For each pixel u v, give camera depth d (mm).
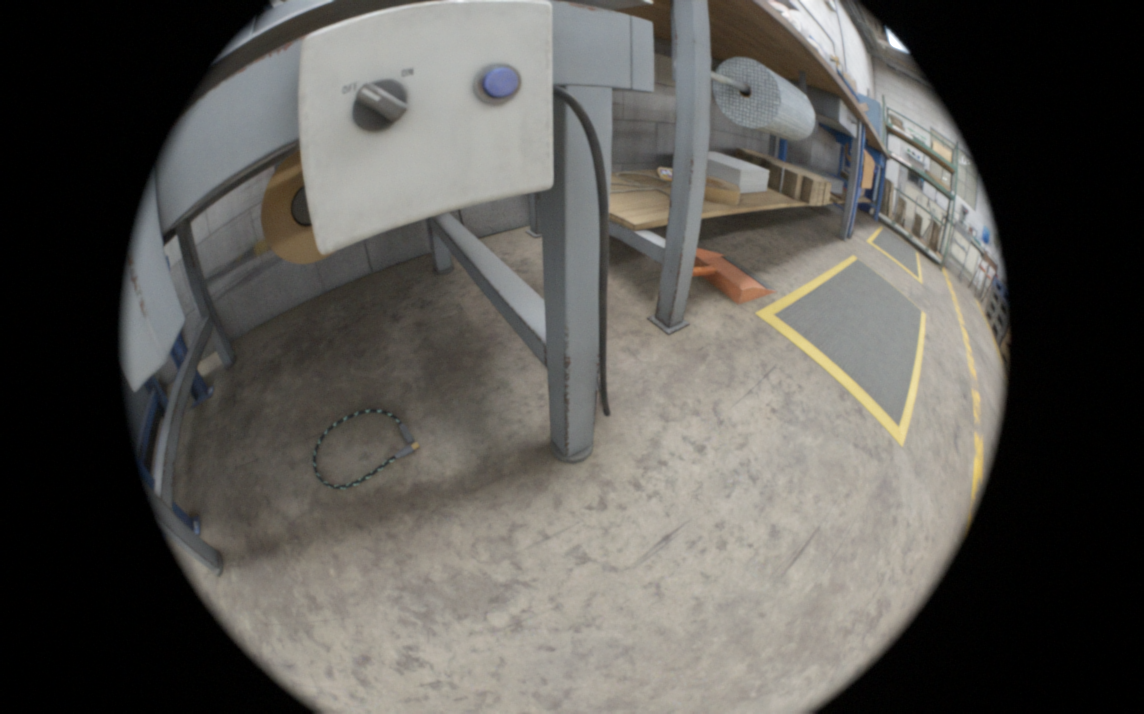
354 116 123
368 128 133
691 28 380
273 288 826
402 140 154
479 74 149
